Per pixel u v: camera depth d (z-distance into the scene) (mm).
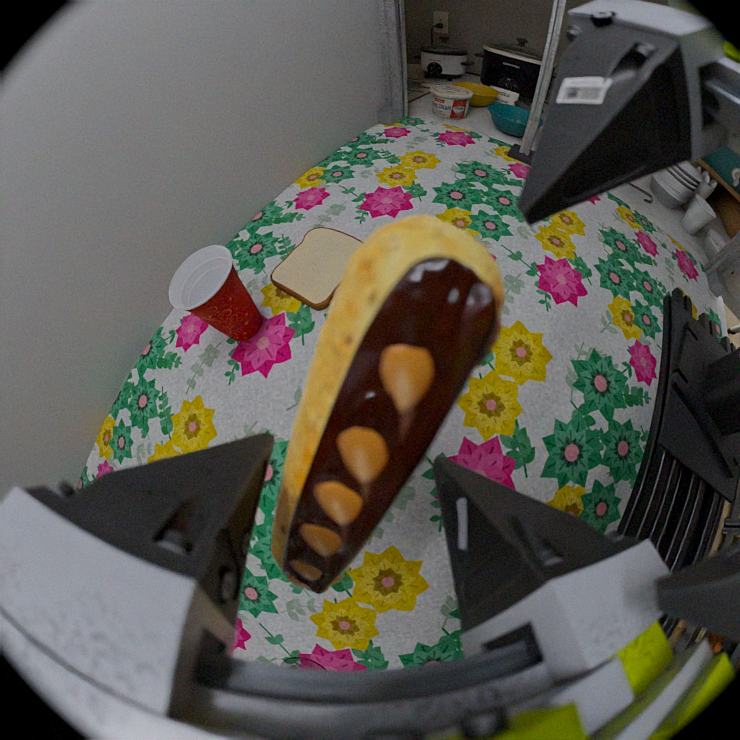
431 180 414
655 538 169
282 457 279
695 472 180
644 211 419
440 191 402
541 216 57
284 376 311
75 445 261
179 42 123
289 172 419
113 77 98
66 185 133
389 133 490
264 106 288
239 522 50
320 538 69
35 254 135
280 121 330
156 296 327
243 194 369
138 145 183
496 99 605
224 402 305
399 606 216
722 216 418
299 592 226
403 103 484
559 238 356
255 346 327
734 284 336
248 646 197
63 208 144
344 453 56
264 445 79
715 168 297
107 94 107
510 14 439
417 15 599
